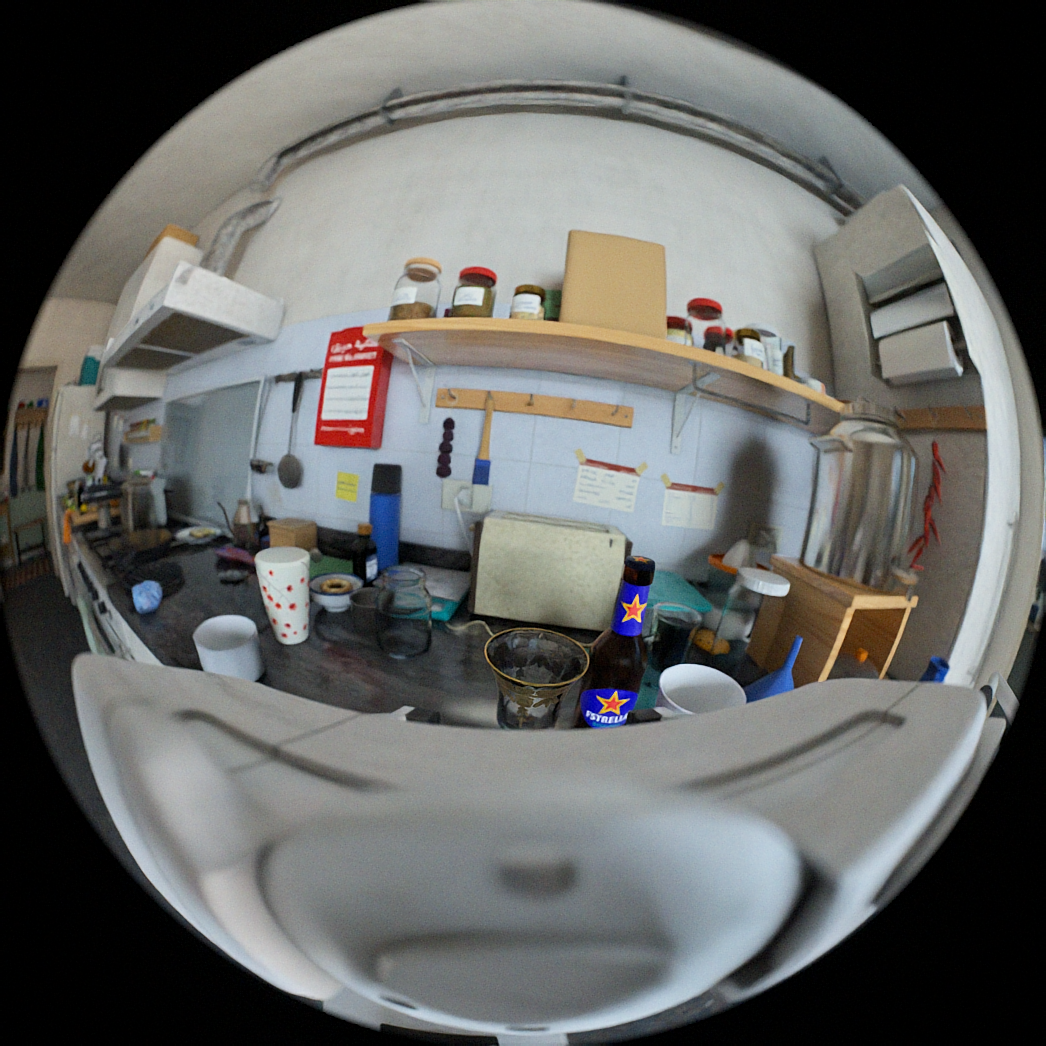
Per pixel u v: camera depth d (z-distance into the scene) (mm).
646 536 772
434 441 784
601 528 634
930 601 277
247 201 662
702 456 726
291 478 793
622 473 753
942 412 232
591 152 579
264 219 676
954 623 190
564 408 727
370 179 649
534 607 595
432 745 56
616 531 621
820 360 635
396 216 682
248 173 537
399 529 830
